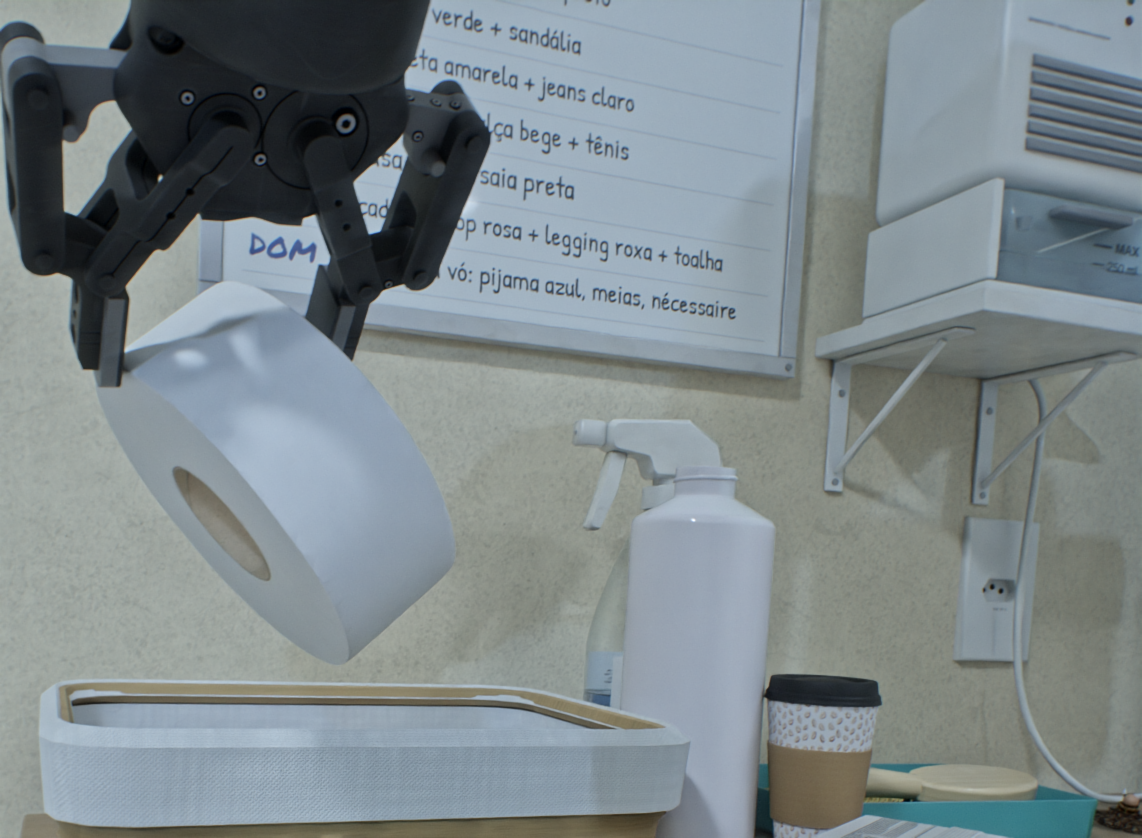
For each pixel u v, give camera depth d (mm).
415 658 782
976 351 816
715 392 838
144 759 469
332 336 383
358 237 346
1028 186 734
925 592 917
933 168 771
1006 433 929
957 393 909
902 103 802
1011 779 760
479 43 745
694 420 835
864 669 905
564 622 816
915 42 791
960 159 747
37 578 698
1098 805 911
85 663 712
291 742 491
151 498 715
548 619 811
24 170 297
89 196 688
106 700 677
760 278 829
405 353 760
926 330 761
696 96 799
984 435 917
